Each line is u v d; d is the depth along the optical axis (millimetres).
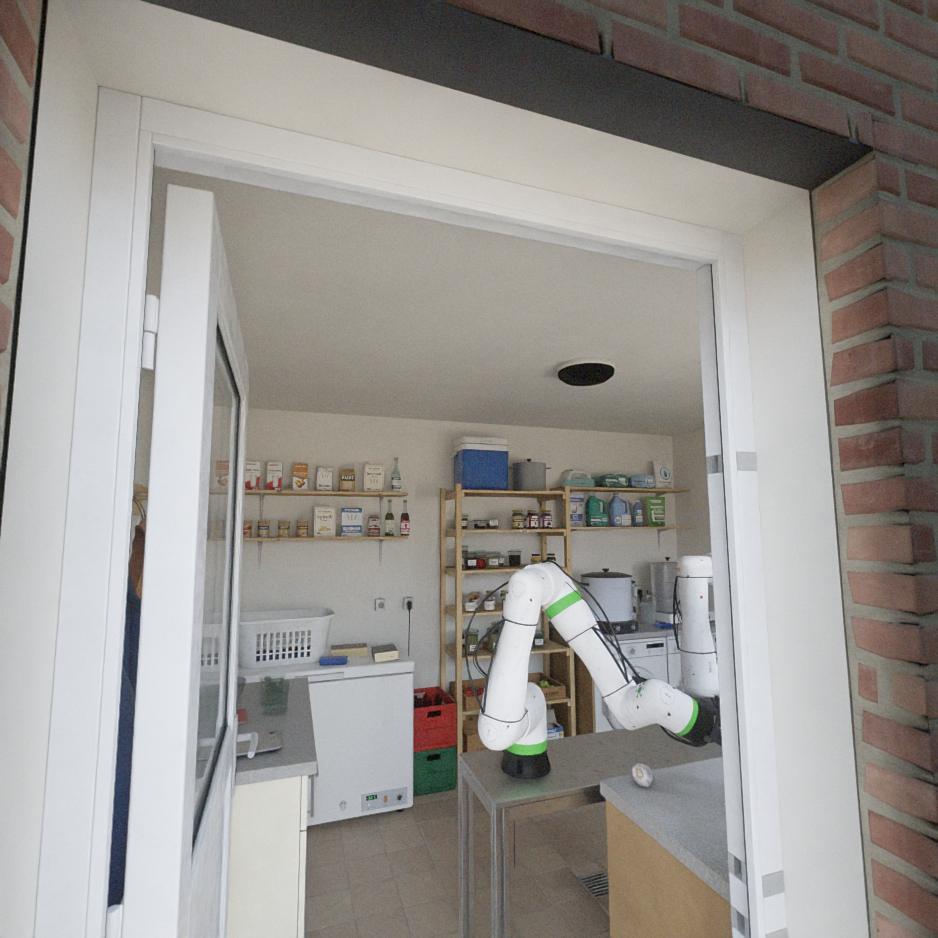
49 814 538
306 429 3628
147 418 1471
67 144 548
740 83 664
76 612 563
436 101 651
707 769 1548
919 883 660
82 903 539
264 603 3426
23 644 488
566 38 574
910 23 798
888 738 697
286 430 3583
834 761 763
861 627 734
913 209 756
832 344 790
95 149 615
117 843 725
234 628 1396
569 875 2436
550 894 2309
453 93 639
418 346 2361
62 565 564
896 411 698
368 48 579
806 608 811
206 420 745
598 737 1882
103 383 593
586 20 588
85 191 597
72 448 577
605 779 1490
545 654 3976
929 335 737
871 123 738
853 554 747
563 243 894
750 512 889
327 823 2883
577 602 1581
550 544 4156
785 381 857
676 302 1921
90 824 548
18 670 480
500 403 3431
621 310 1988
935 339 740
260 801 1565
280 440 3564
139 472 1410
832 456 787
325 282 1749
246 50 580
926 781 656
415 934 2086
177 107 650
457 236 1481
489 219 823
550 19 570
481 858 2568
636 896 1325
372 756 2929
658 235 885
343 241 1503
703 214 888
